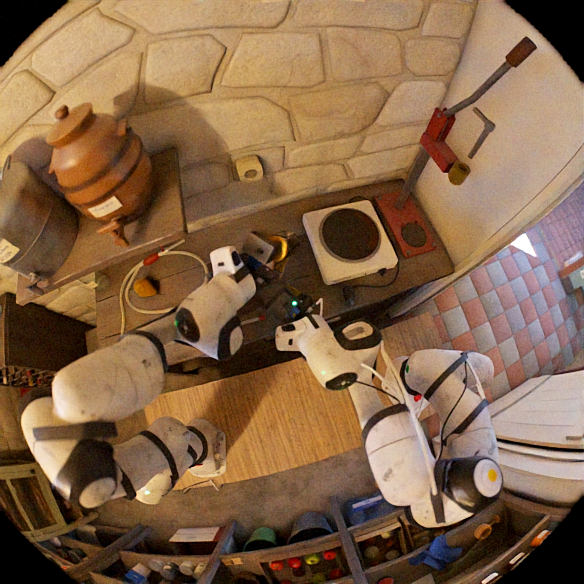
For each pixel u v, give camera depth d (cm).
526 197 50.0
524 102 36.8
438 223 93.8
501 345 158.5
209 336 49.7
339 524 99.8
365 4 33.4
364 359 55.1
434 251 89.6
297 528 111.6
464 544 55.5
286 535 125.1
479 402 44.9
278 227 93.8
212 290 50.6
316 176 88.2
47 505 83.5
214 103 51.5
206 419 87.3
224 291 52.0
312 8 34.0
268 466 81.6
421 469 33.4
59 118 27.2
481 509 24.4
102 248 49.5
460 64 49.2
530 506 44.3
